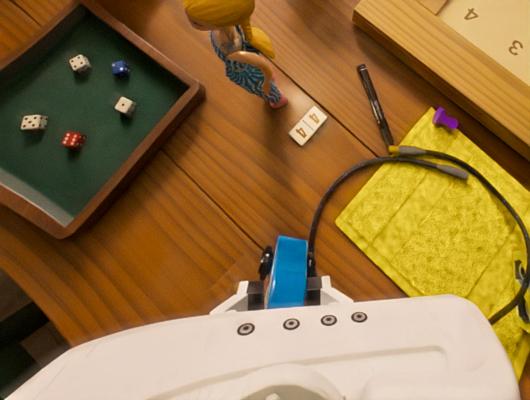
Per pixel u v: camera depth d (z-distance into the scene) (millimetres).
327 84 536
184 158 491
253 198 482
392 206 488
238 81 369
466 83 503
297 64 543
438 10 535
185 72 491
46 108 490
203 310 439
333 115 523
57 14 502
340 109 526
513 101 500
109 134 486
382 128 512
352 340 178
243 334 182
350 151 510
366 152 511
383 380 144
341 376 162
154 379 165
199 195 478
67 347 1027
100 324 432
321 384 145
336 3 578
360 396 146
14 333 554
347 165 504
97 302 437
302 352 171
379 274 465
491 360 159
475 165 512
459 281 466
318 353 170
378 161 500
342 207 487
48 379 178
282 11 567
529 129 489
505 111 495
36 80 500
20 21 532
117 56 519
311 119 511
